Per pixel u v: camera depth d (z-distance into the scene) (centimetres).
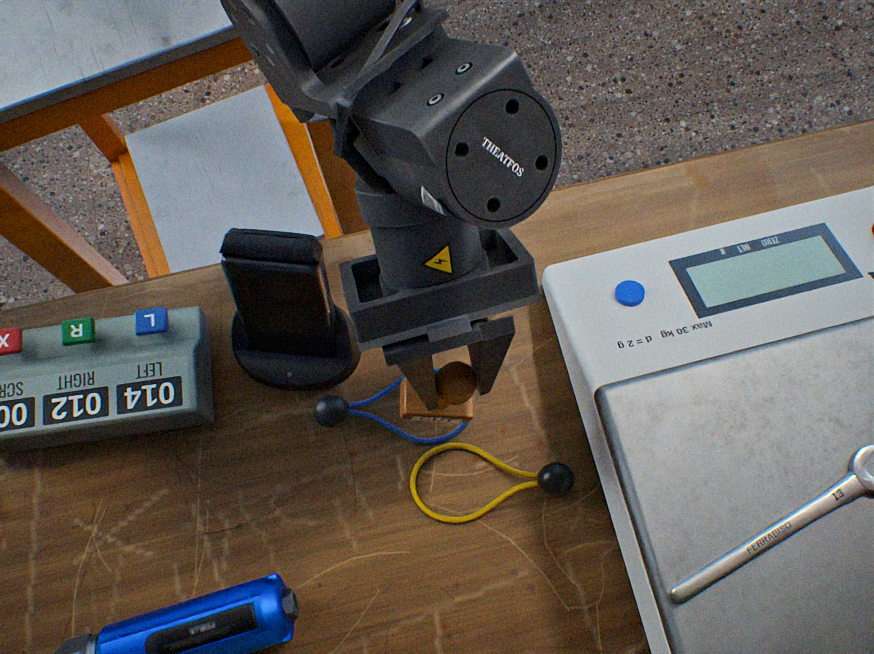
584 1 175.8
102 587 57.9
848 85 169.8
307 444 60.7
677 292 58.7
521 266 44.2
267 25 35.8
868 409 50.2
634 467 49.3
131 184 139.6
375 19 38.4
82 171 164.7
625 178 66.8
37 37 67.3
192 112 132.1
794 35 173.2
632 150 165.7
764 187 66.6
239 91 169.8
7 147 69.8
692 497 48.7
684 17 174.6
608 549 58.5
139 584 58.0
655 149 165.7
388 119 35.2
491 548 58.6
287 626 54.3
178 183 128.5
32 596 57.7
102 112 70.7
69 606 57.6
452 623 57.2
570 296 59.3
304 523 59.1
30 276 158.3
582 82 170.1
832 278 58.1
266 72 40.6
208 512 59.4
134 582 58.0
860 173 66.9
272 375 60.3
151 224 137.5
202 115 131.9
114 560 58.4
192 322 60.3
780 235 60.9
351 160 39.4
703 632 46.6
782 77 170.3
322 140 88.1
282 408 61.5
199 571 58.2
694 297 58.2
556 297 59.6
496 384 62.0
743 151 67.5
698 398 50.4
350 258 64.9
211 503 59.5
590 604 57.5
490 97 34.3
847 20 174.2
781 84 169.9
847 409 50.2
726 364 51.0
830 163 67.1
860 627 46.7
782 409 50.2
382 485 59.9
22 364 58.9
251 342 59.9
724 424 50.0
